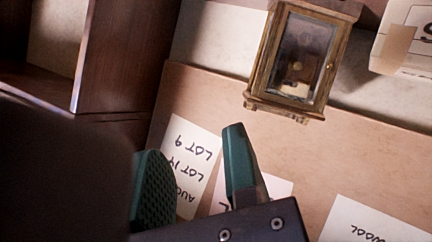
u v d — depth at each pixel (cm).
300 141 37.7
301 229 8.7
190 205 45.5
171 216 15.5
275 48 26.9
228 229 9.6
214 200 43.6
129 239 10.6
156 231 10.5
